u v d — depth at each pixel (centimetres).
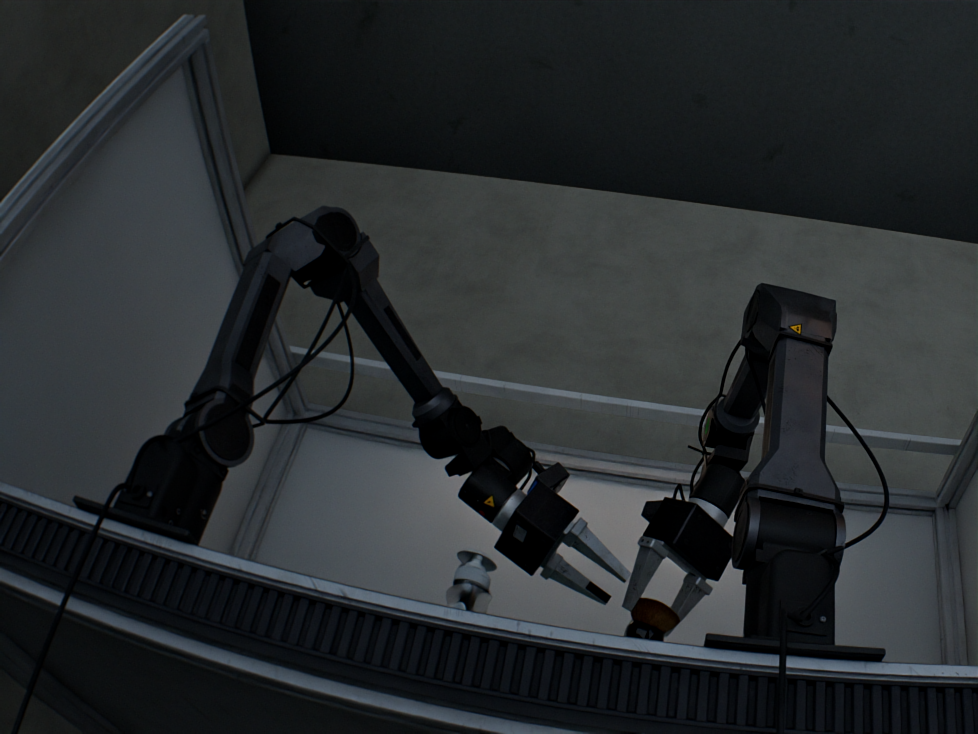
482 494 99.2
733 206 296.6
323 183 245.3
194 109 116.2
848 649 59.9
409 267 226.6
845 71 260.0
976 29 248.2
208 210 127.2
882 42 252.8
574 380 209.4
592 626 154.5
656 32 252.1
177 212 117.3
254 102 234.0
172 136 112.0
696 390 213.5
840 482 200.9
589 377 210.8
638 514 173.9
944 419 219.3
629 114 272.1
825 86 263.9
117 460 104.9
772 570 64.7
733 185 290.6
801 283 246.6
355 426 170.8
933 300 250.3
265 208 233.5
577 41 254.0
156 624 50.8
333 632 50.2
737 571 168.4
